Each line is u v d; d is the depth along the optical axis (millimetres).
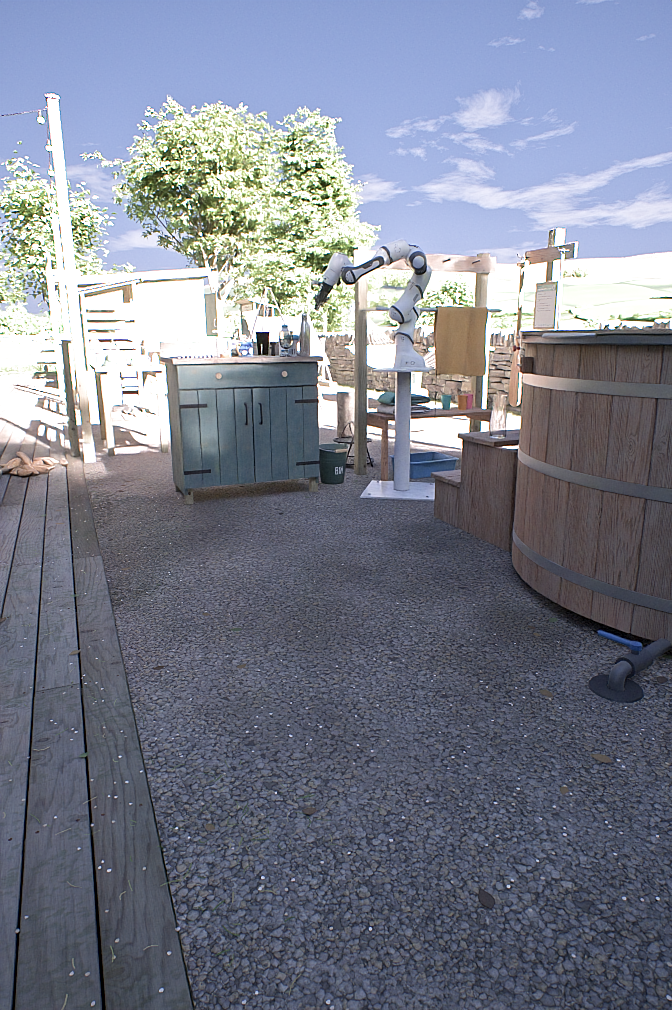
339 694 1839
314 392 4045
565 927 1112
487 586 2627
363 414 4638
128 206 34028
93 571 2815
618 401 1983
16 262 47360
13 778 1494
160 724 1701
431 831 1329
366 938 1093
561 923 1119
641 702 1792
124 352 11196
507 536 3033
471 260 4664
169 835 1321
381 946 1079
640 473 1964
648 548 1986
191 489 3916
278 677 1933
